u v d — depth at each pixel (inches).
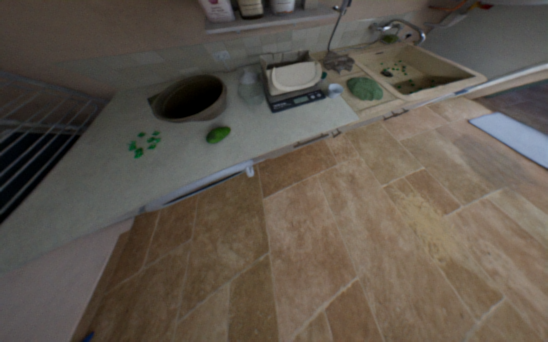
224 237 38.42
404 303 34.28
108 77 29.44
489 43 44.50
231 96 31.48
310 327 32.59
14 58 23.19
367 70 38.02
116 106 30.13
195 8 23.80
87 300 33.63
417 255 37.59
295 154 50.06
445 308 34.44
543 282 37.54
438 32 53.12
